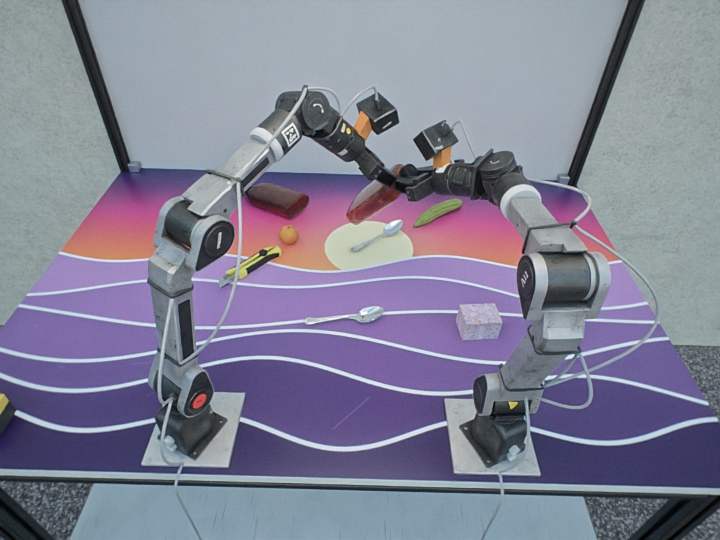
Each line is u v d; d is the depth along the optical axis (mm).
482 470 834
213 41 1317
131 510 1379
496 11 1257
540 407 940
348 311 1120
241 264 1207
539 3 1243
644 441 891
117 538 1323
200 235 638
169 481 867
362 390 959
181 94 1416
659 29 1328
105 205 1416
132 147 1532
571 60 1335
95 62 1348
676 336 2164
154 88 1405
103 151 1604
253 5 1257
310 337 1059
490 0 1240
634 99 1458
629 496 876
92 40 1320
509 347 1051
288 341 1049
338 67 1357
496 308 1064
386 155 1536
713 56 1372
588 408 941
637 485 829
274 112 724
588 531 1366
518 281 614
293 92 750
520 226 665
